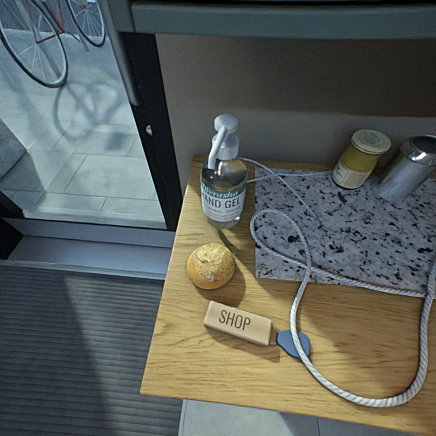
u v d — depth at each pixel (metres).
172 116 0.473
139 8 0.125
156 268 1.203
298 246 0.401
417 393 0.287
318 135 0.477
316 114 0.442
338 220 0.433
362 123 0.448
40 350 0.988
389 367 0.301
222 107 0.448
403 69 0.373
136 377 0.932
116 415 0.867
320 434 0.844
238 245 0.403
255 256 0.390
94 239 1.266
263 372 0.296
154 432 0.840
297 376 0.294
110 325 1.043
